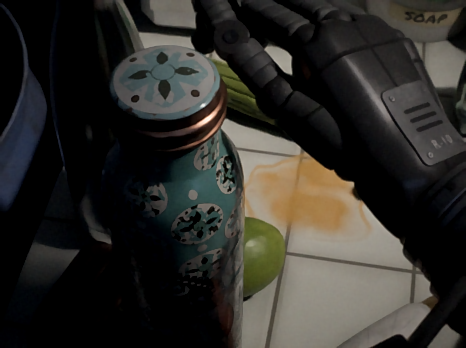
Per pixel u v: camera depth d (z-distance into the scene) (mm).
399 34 407
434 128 369
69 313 517
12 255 798
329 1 408
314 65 367
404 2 748
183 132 356
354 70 365
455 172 356
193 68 364
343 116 365
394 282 615
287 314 601
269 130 713
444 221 349
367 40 377
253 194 670
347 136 367
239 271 457
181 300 440
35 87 863
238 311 489
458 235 344
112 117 363
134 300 458
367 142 362
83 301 560
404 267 623
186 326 461
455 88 741
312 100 371
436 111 377
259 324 597
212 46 434
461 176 351
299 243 639
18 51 823
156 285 431
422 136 363
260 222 589
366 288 612
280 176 680
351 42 371
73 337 543
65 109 525
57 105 529
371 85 365
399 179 358
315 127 370
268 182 677
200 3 383
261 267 575
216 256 421
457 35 788
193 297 439
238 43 380
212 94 359
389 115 363
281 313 602
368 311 600
